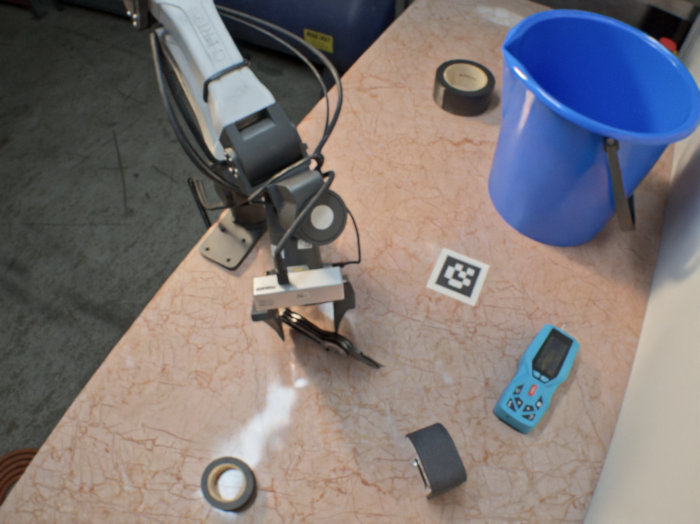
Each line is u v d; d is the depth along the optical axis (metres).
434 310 0.687
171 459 0.583
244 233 0.745
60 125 2.021
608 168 0.566
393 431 0.602
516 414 0.578
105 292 1.581
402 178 0.811
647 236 0.750
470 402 0.619
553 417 0.605
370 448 0.591
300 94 2.070
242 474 0.557
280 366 0.647
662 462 0.424
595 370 0.636
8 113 2.092
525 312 0.683
